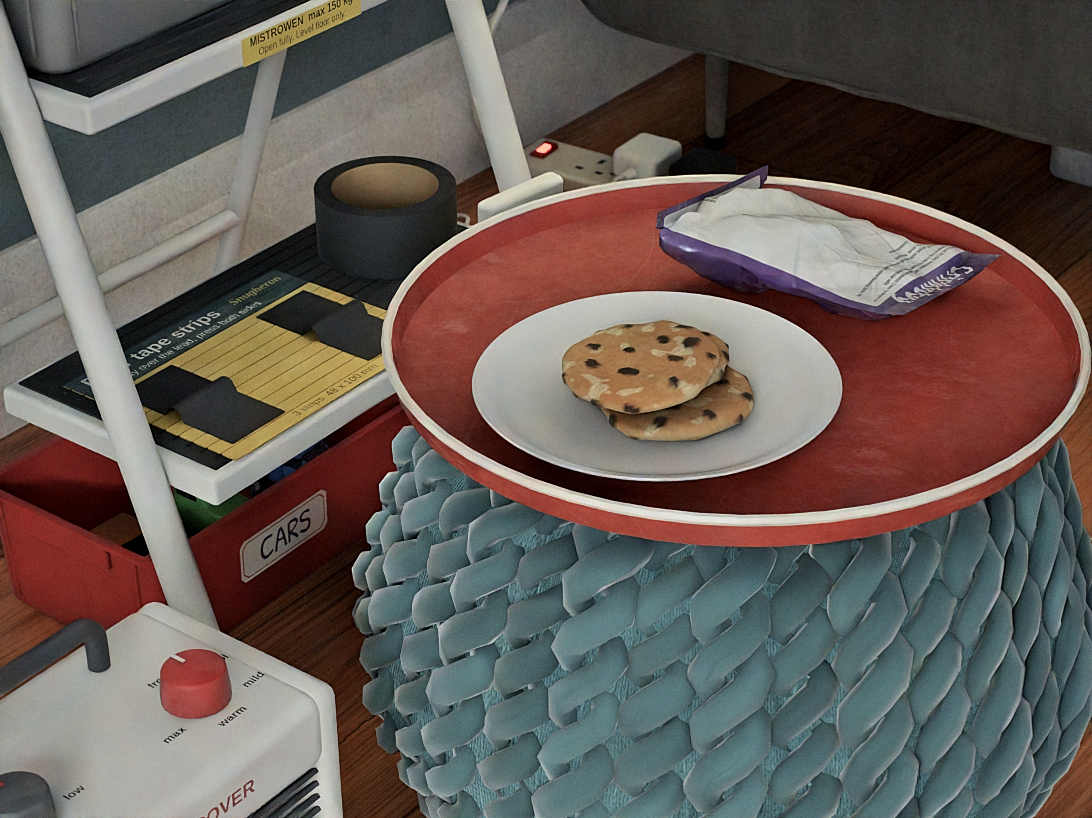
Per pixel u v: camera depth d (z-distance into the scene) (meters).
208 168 2.019
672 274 1.425
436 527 1.306
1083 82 1.961
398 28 2.186
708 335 1.293
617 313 1.352
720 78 2.325
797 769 1.225
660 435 1.240
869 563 1.210
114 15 1.398
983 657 1.250
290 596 1.711
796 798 1.239
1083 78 1.960
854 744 1.231
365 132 2.162
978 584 1.244
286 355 1.554
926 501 1.176
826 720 1.229
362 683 1.622
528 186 1.616
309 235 1.705
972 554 1.235
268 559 1.676
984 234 1.420
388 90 2.179
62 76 1.384
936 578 1.239
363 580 1.409
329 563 1.747
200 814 1.151
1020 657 1.275
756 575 1.202
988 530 1.247
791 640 1.216
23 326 1.775
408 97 2.203
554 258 1.445
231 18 1.463
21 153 1.370
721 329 1.340
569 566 1.234
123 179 1.954
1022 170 2.317
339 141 2.139
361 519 1.755
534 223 1.466
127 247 1.958
